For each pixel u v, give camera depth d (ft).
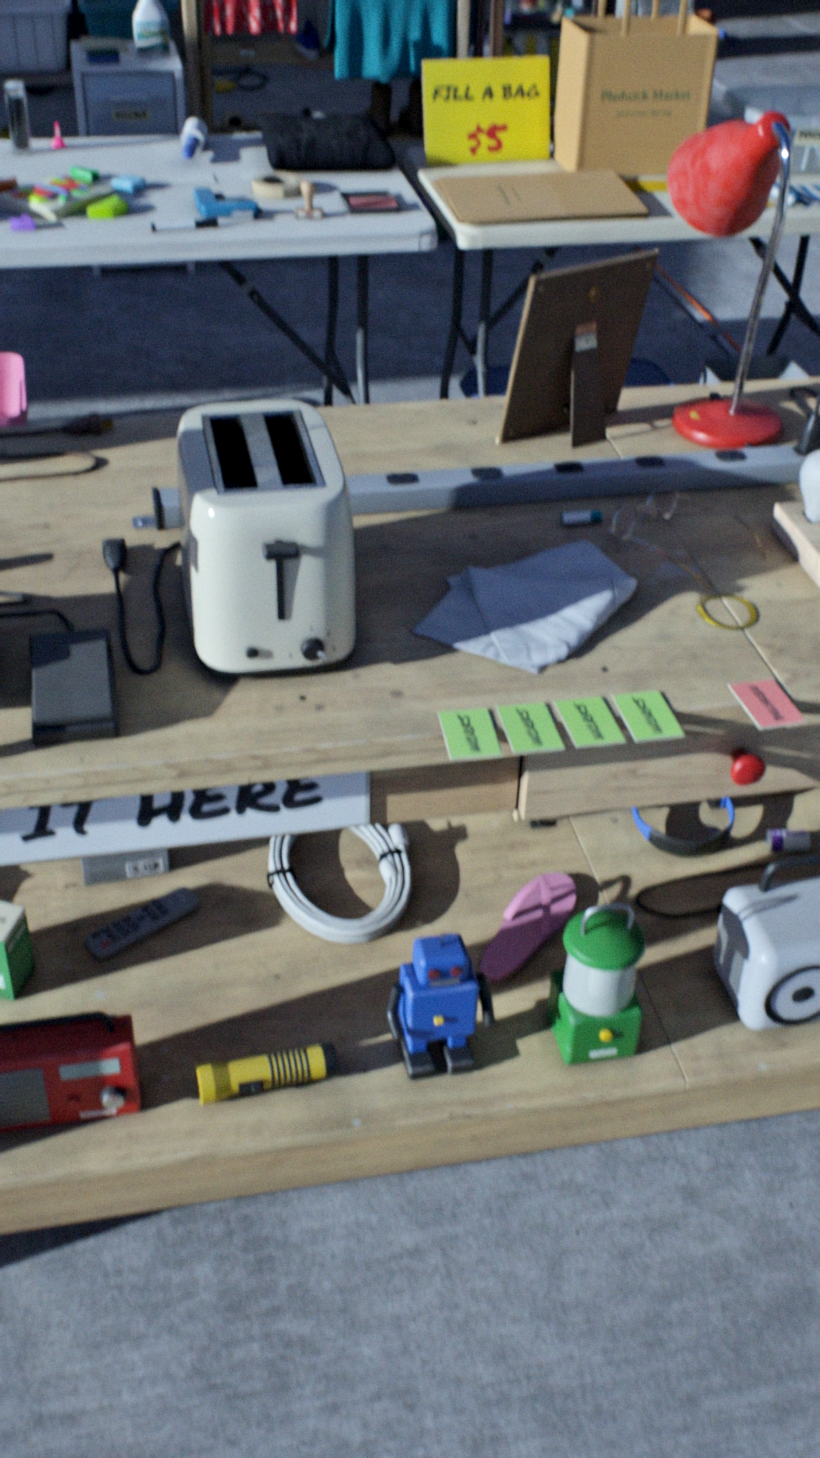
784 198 5.804
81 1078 5.851
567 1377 5.928
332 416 6.565
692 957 6.852
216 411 5.100
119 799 4.799
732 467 6.035
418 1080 6.224
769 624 5.250
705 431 6.404
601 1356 6.005
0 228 9.717
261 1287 6.216
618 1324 6.121
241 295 15.597
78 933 6.875
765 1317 6.164
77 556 5.511
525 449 6.345
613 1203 6.598
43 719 4.513
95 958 6.748
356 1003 6.567
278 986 6.637
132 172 10.806
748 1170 6.760
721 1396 5.880
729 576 5.516
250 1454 5.643
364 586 5.390
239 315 15.134
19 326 14.742
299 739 4.629
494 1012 6.544
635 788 5.166
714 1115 6.473
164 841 4.938
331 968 6.736
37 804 4.521
